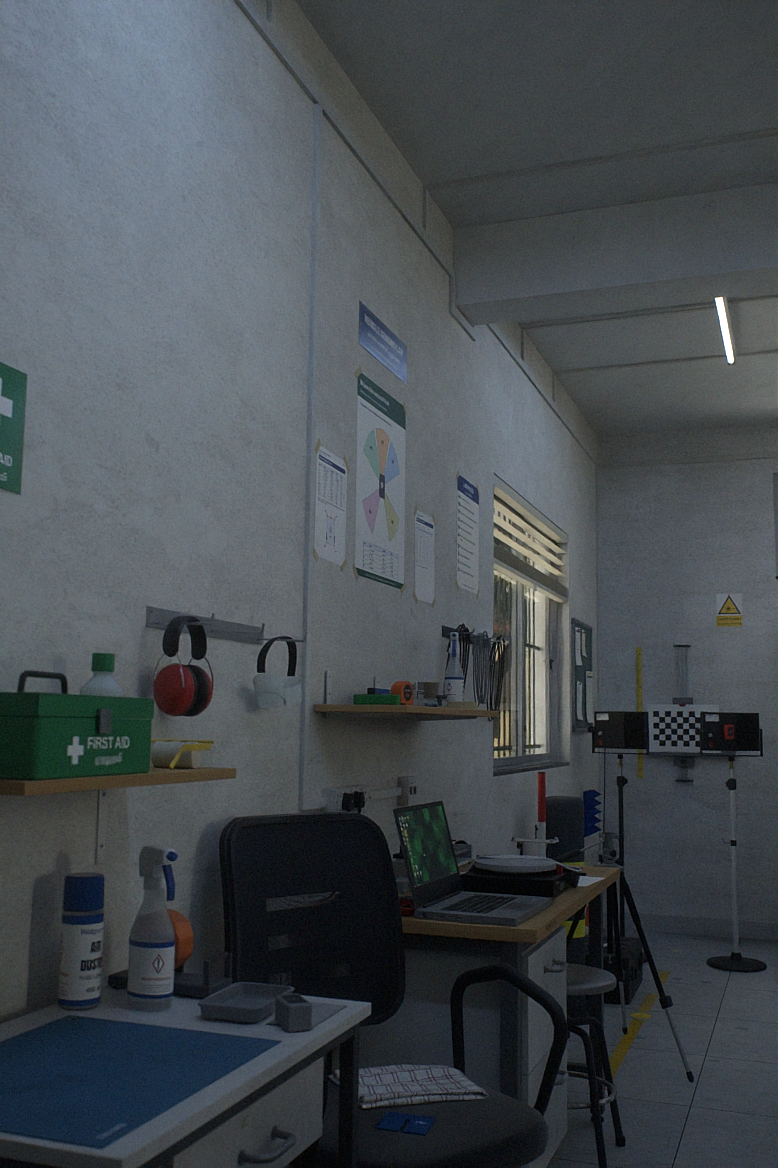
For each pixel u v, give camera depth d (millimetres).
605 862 4177
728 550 6809
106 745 1630
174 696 2073
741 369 5786
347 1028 1729
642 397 6299
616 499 7085
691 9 2900
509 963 2490
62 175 1938
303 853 2430
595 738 6117
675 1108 3571
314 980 2366
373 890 2466
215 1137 1381
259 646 2591
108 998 1828
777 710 6602
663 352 5542
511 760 5067
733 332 5241
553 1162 3113
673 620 6873
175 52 2312
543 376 5652
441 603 3923
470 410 4350
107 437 2041
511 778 4788
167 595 2220
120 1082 1397
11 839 1762
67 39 1963
